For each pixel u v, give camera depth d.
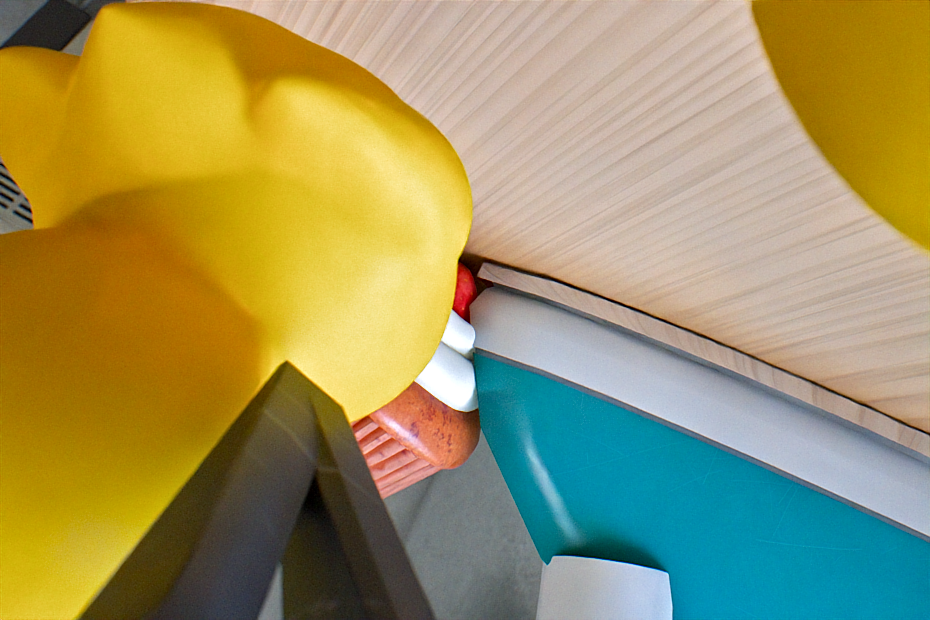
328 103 0.120
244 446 0.092
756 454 0.254
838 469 0.256
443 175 0.129
